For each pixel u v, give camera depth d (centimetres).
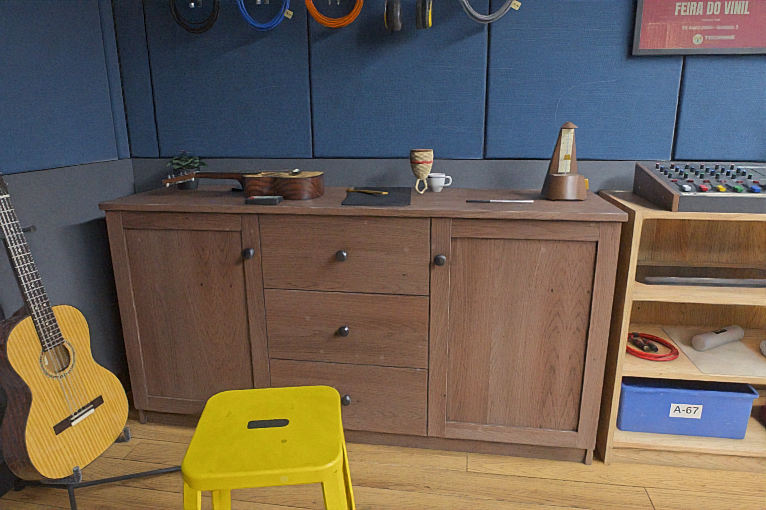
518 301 145.3
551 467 155.8
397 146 181.2
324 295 153.4
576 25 162.4
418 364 154.4
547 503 141.3
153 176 198.9
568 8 161.6
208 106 188.3
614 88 165.4
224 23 179.6
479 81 171.4
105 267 185.9
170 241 157.8
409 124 178.6
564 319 144.5
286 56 179.2
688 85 161.7
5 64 141.5
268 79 182.3
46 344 126.3
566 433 152.6
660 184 142.4
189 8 180.1
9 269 145.4
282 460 76.3
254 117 186.6
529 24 164.5
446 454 162.6
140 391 173.4
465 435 158.1
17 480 146.7
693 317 178.2
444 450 164.3
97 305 182.3
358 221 145.8
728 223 168.5
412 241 144.8
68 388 130.8
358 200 153.7
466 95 173.2
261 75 182.3
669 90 163.0
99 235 182.2
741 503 139.5
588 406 149.3
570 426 152.7
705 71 159.9
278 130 186.5
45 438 122.7
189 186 183.5
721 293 141.9
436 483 149.6
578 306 142.9
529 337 147.5
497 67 169.4
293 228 149.5
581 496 143.7
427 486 148.4
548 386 150.5
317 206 146.5
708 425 153.7
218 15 175.3
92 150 177.2
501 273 144.0
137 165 198.8
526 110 171.4
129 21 184.7
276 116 185.3
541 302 144.3
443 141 178.3
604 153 171.0
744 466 151.5
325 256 150.1
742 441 152.5
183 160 189.4
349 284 151.2
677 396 152.7
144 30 185.1
